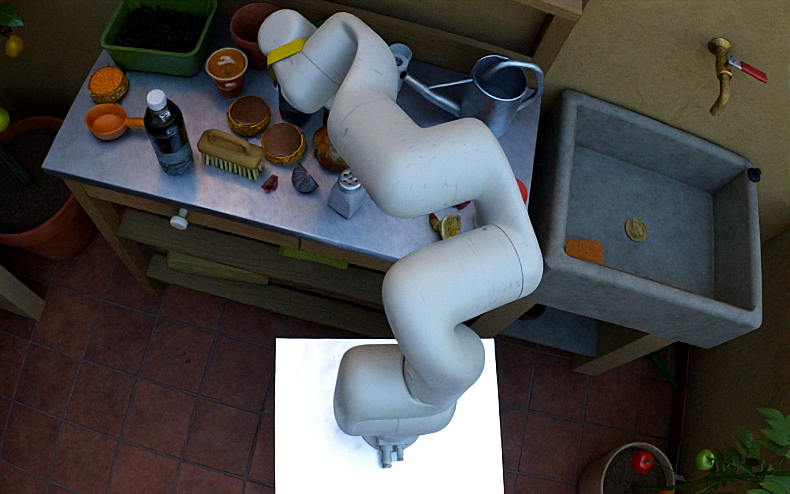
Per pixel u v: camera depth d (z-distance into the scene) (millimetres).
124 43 1041
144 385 1704
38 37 1408
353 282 1380
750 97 1093
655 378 1951
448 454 1093
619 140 1308
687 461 1738
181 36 1066
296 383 1095
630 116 1237
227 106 1086
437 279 558
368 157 579
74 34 1385
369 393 693
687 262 1319
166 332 1765
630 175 1372
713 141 1269
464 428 1113
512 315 1538
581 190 1335
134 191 1010
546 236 1118
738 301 1190
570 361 1925
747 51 980
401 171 555
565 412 1867
